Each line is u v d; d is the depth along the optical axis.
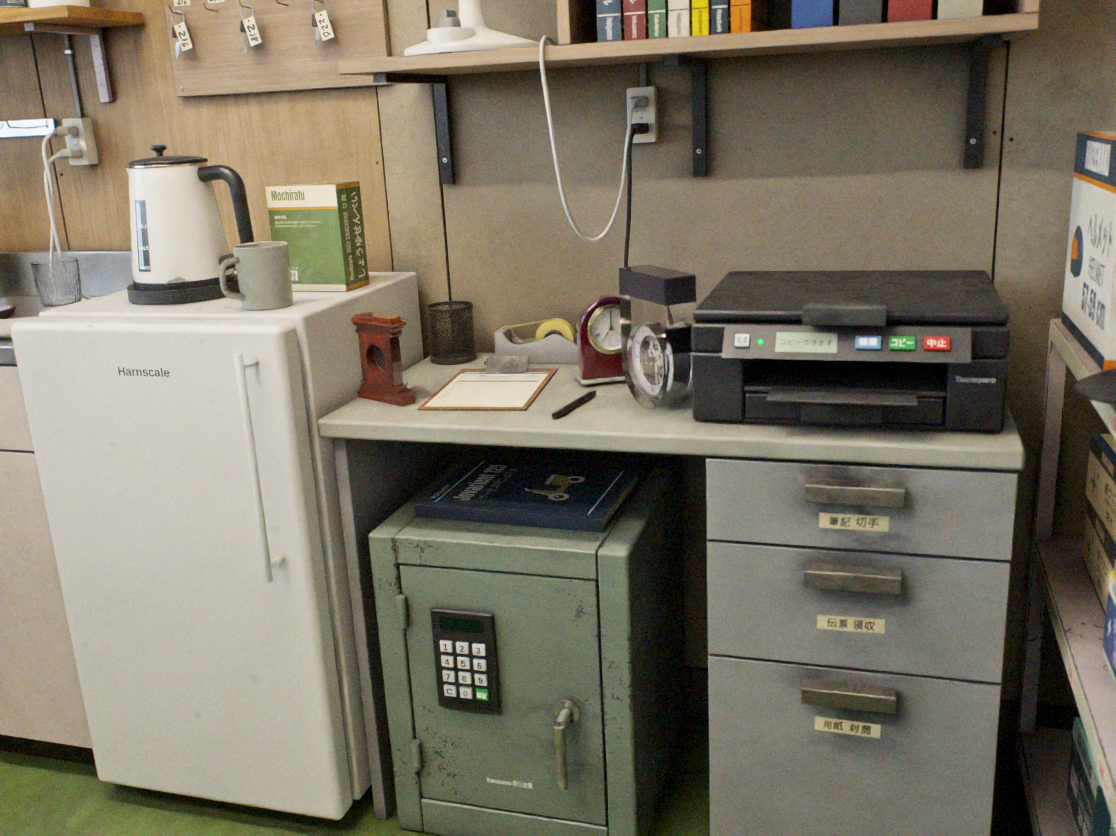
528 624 1.536
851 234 1.669
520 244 1.833
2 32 1.934
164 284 1.653
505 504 1.600
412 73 1.643
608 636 1.501
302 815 1.763
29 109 2.044
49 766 1.935
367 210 1.899
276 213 1.689
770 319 1.351
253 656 1.629
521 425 1.448
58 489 1.649
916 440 1.304
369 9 1.776
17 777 1.906
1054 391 1.576
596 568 1.478
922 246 1.644
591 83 1.720
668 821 1.703
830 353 1.311
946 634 1.344
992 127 1.569
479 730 1.615
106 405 1.575
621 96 1.712
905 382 1.367
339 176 1.896
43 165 2.070
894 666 1.376
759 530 1.378
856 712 1.410
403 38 1.787
